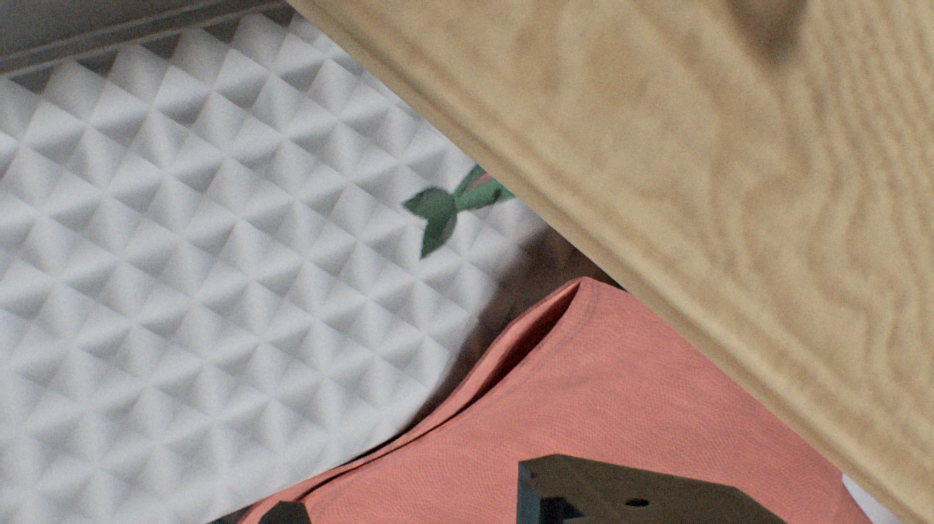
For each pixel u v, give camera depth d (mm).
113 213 231
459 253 266
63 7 243
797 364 237
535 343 274
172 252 237
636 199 211
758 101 220
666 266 217
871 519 387
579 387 303
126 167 232
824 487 347
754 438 336
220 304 243
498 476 309
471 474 305
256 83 240
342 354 257
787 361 236
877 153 237
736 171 221
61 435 233
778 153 225
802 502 343
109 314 234
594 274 284
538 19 195
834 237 236
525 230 273
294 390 253
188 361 242
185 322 240
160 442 242
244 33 240
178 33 235
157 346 239
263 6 244
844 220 236
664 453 327
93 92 229
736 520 151
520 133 197
